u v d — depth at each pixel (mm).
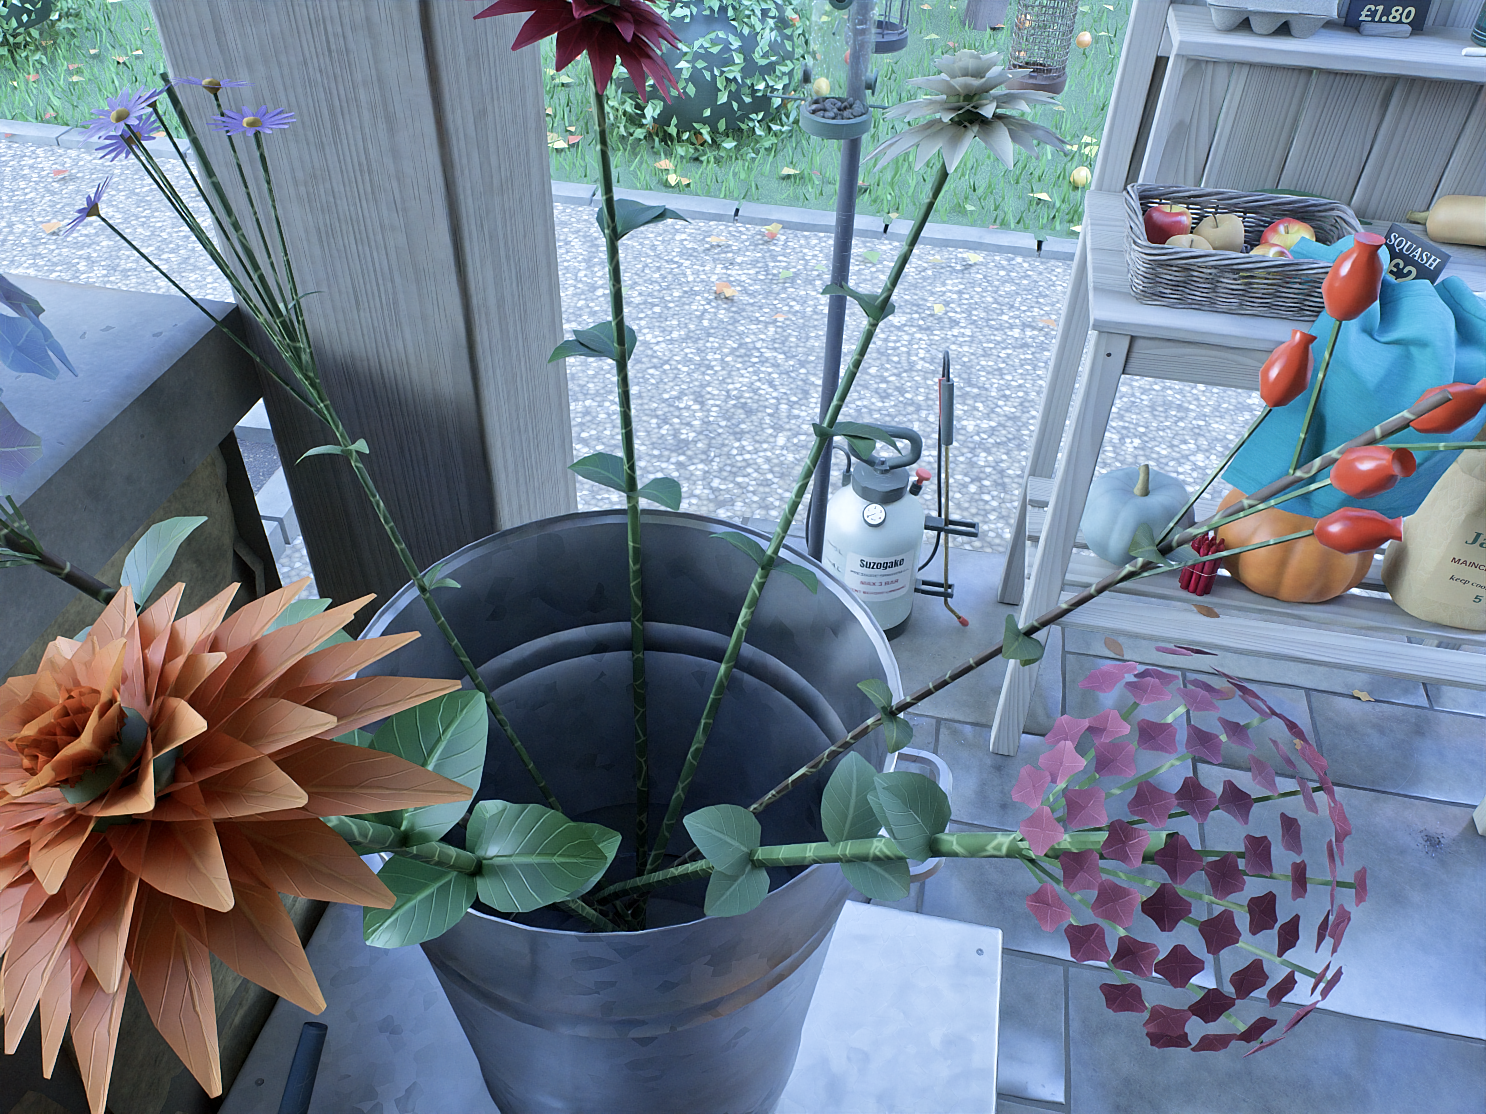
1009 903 1832
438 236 545
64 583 501
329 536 689
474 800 625
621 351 527
